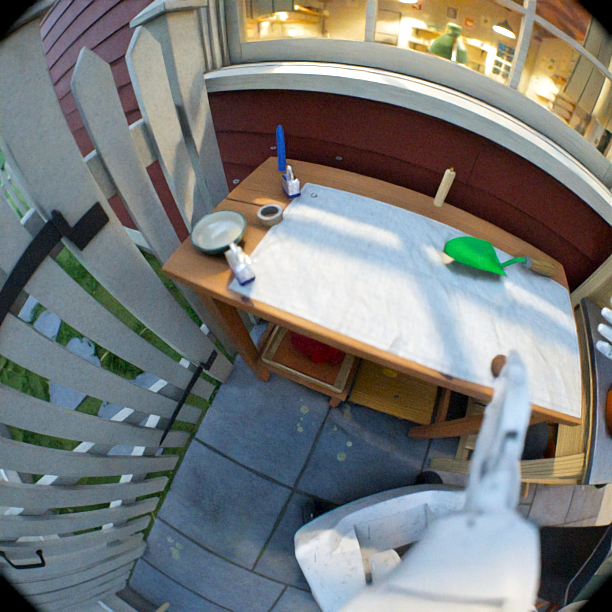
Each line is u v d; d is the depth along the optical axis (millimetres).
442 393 766
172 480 772
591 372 256
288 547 653
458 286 331
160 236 432
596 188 200
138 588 415
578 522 403
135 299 422
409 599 53
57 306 252
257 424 915
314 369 750
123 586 361
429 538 89
